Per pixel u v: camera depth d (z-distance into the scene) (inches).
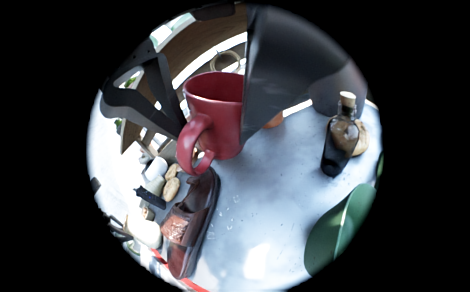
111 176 12.57
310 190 3.29
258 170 6.00
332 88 2.98
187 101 2.31
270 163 5.85
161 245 4.06
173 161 18.72
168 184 10.12
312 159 4.22
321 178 3.25
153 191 9.87
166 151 16.62
